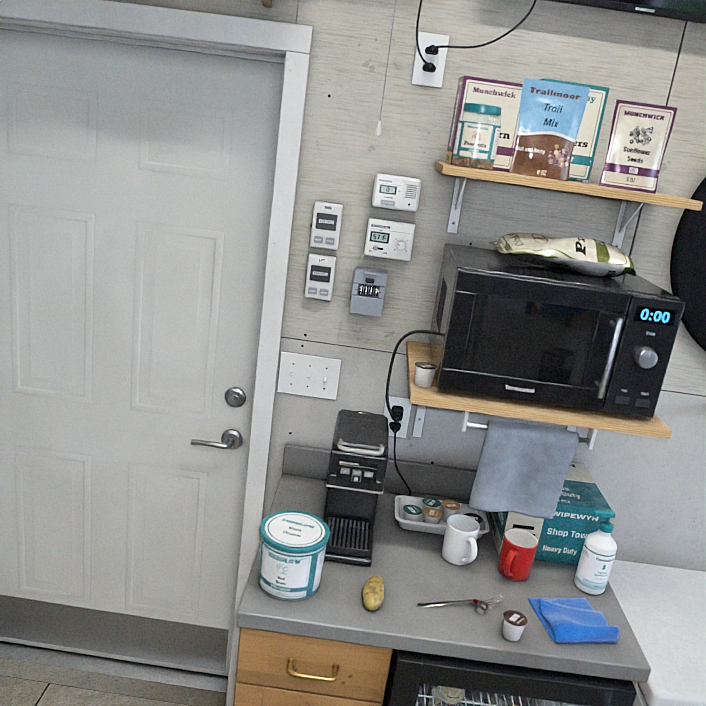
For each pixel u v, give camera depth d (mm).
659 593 1738
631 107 1459
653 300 1373
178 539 2204
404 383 1866
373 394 1880
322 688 1442
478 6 1578
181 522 2185
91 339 2017
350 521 1674
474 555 1575
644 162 1475
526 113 1462
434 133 1668
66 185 1886
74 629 2341
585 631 1406
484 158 1457
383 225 1715
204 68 1776
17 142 1856
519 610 1493
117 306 1983
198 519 2179
